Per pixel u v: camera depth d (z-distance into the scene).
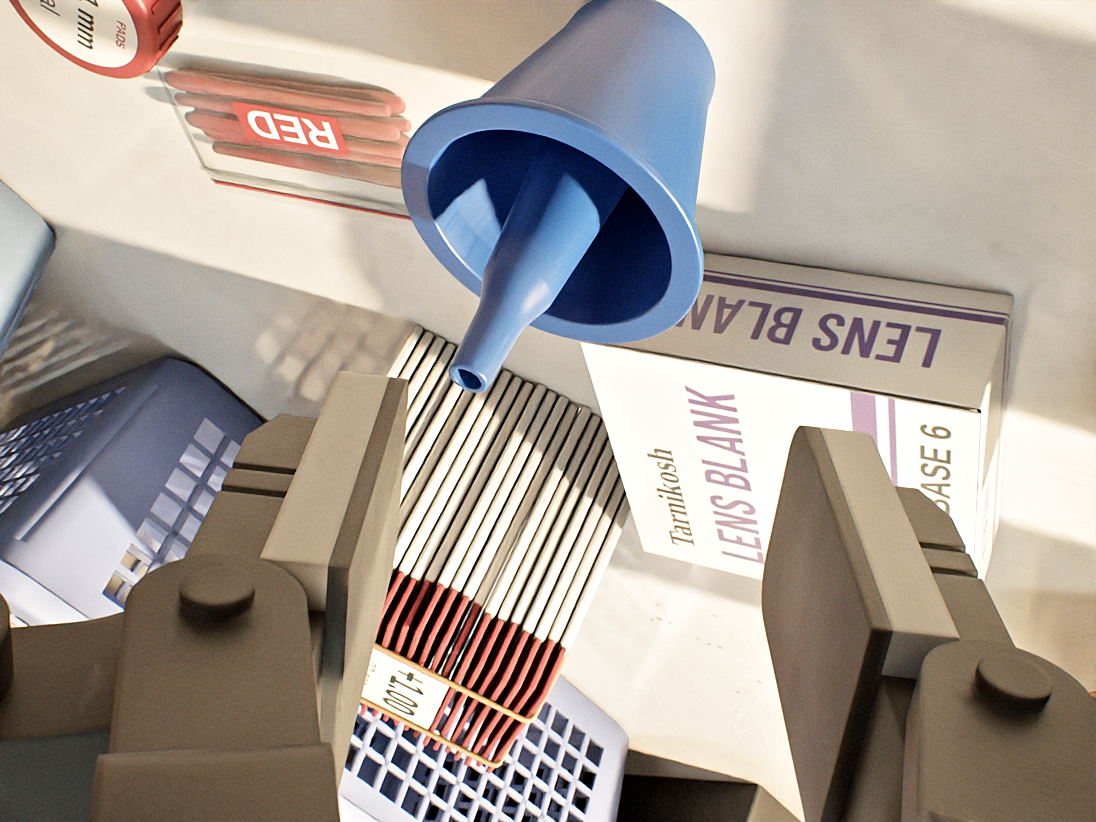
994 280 0.276
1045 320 0.279
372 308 0.383
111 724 0.084
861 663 0.098
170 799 0.065
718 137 0.275
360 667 0.113
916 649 0.097
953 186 0.260
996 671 0.089
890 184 0.267
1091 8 0.219
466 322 0.369
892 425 0.274
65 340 0.486
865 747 0.100
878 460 0.122
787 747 0.513
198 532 0.105
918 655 0.098
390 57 0.296
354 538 0.100
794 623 0.122
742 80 0.261
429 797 0.477
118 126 0.362
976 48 0.234
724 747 0.539
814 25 0.244
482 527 0.353
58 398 0.533
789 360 0.279
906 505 0.123
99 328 0.467
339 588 0.097
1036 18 0.224
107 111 0.358
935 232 0.272
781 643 0.126
